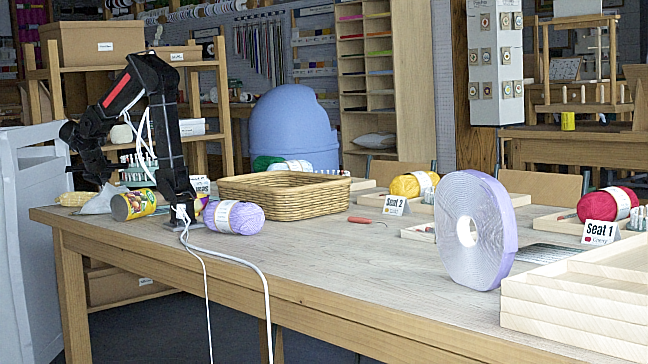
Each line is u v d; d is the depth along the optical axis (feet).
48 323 10.072
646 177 21.990
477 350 3.762
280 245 5.951
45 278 10.057
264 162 9.742
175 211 6.785
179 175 6.825
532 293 3.670
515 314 3.767
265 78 22.066
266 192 6.907
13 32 35.198
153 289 12.899
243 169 23.763
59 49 11.878
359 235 6.144
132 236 6.619
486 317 4.012
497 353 3.669
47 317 10.050
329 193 7.022
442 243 4.746
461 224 4.599
